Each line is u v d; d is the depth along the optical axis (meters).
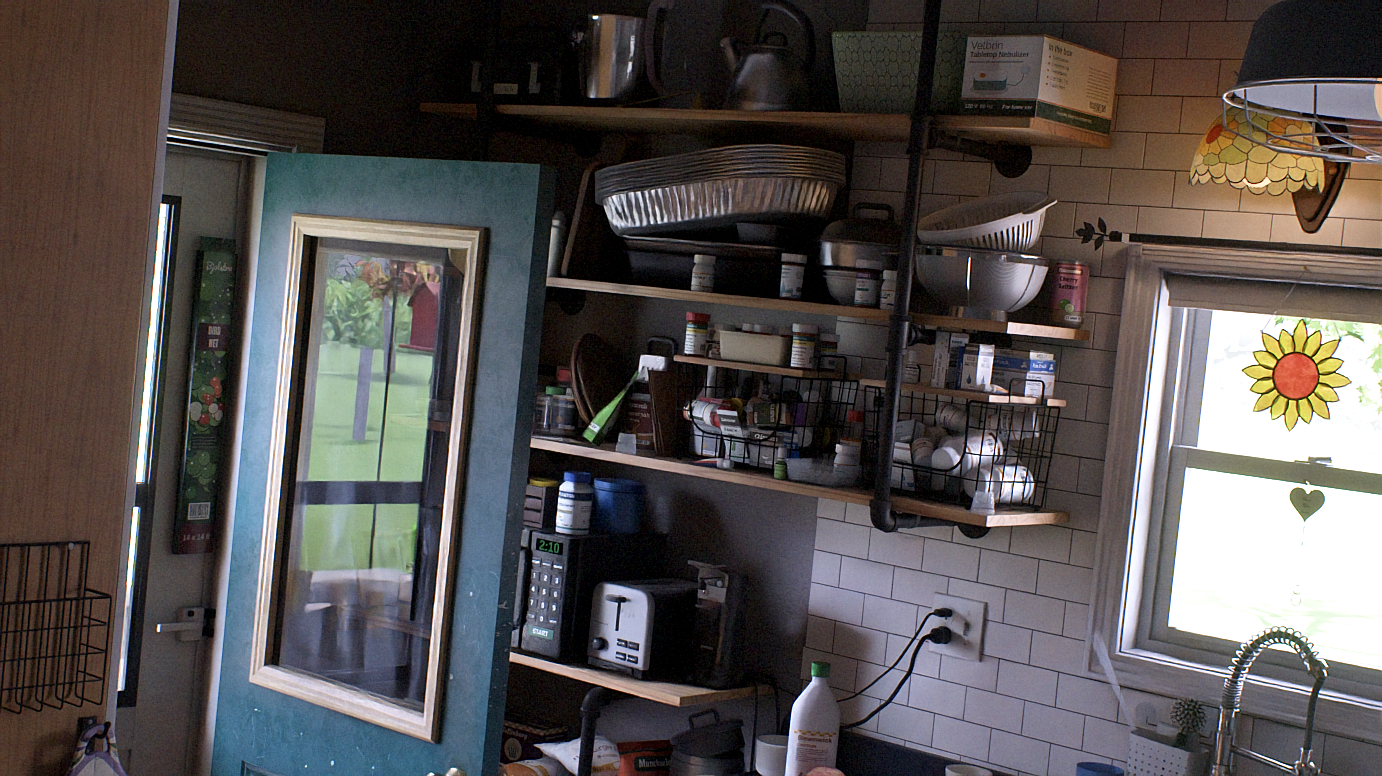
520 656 4.066
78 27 2.462
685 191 3.839
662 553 4.191
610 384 4.280
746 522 4.116
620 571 4.092
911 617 3.853
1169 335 3.586
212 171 4.208
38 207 2.445
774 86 3.817
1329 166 3.338
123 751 4.201
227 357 4.257
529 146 4.542
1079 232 3.576
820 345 4.011
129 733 4.197
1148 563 3.605
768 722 4.065
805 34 3.847
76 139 2.476
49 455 2.493
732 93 3.855
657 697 3.833
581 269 4.125
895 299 3.498
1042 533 3.678
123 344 2.559
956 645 3.780
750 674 4.061
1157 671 3.512
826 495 3.627
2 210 2.409
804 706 3.750
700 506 4.194
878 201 3.930
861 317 3.590
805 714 3.747
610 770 4.101
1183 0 3.533
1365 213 3.315
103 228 2.518
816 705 3.749
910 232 3.485
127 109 2.527
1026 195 3.648
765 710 4.071
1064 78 3.454
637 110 3.943
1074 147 3.650
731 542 4.139
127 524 2.594
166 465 4.197
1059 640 3.650
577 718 4.397
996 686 3.731
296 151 4.202
